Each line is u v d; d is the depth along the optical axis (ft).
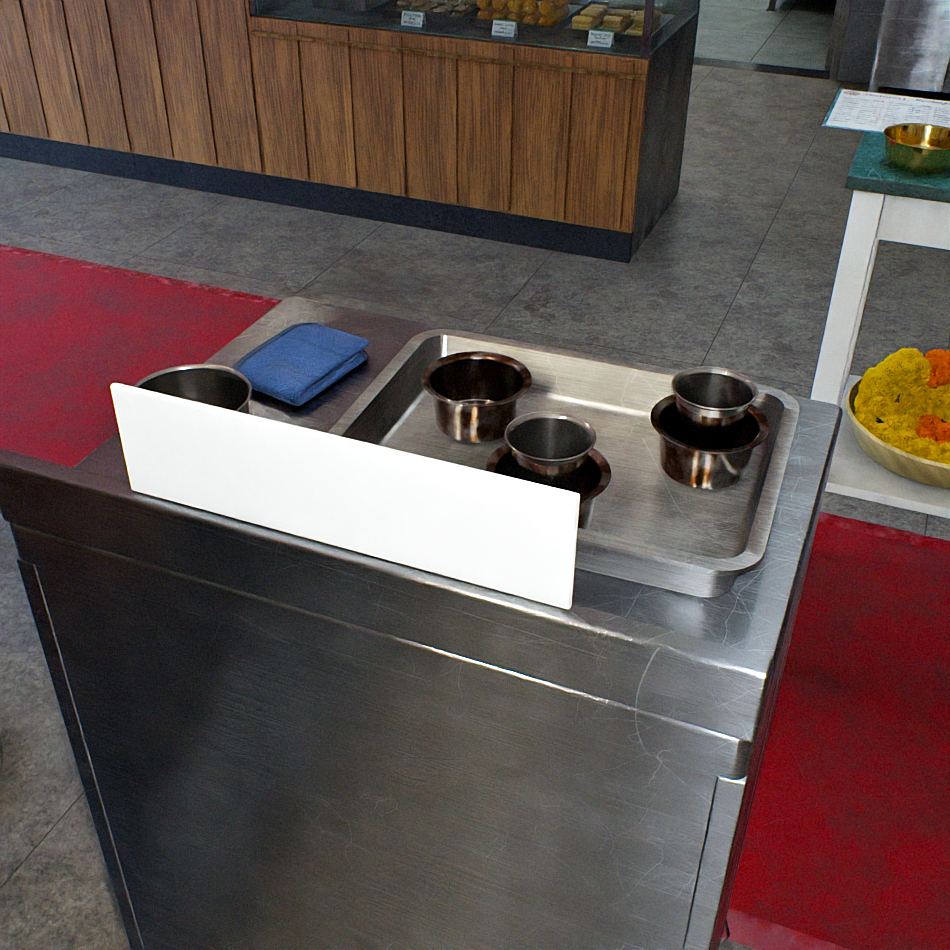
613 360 3.335
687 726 2.348
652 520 2.923
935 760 6.029
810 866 5.474
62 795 5.816
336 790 2.989
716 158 14.009
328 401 3.414
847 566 7.379
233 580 2.667
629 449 3.199
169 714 3.107
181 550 2.683
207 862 3.473
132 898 3.810
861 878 5.420
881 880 5.412
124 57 12.395
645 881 2.688
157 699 3.090
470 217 11.785
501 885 2.928
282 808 3.140
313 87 11.688
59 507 2.779
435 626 2.479
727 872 2.564
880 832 5.642
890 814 5.733
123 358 9.642
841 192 13.062
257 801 3.171
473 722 2.620
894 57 14.670
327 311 3.916
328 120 11.827
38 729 6.187
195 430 2.485
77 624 3.045
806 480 3.083
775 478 2.833
